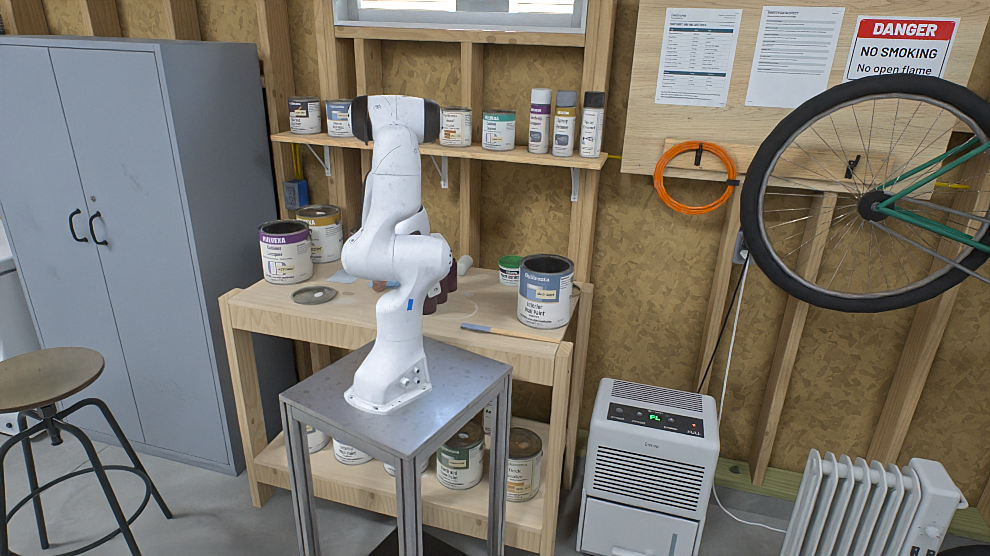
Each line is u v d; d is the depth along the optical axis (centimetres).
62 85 193.7
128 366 235.5
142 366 233.2
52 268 227.1
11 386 163.0
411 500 127.6
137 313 223.0
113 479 239.7
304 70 232.8
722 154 183.0
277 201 259.1
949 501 159.6
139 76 184.0
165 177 195.7
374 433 129.0
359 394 139.0
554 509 187.1
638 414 189.1
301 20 225.6
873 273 201.5
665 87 184.2
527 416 263.7
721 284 203.4
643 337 234.0
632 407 193.3
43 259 226.6
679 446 180.3
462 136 196.0
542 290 175.2
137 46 180.3
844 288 205.9
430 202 238.5
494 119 189.3
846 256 201.9
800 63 171.8
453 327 179.8
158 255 209.2
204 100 198.1
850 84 147.5
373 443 127.5
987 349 200.2
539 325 179.8
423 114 133.7
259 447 221.4
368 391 137.1
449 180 232.6
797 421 228.7
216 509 226.6
